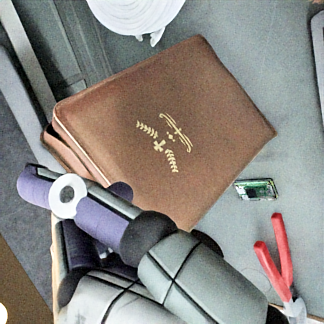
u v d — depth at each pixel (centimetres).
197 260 9.9
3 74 34.6
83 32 52.9
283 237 52.0
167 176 31.6
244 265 64.0
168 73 36.9
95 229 11.6
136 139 31.3
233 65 43.2
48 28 48.4
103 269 10.8
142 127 32.2
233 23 40.3
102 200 11.7
